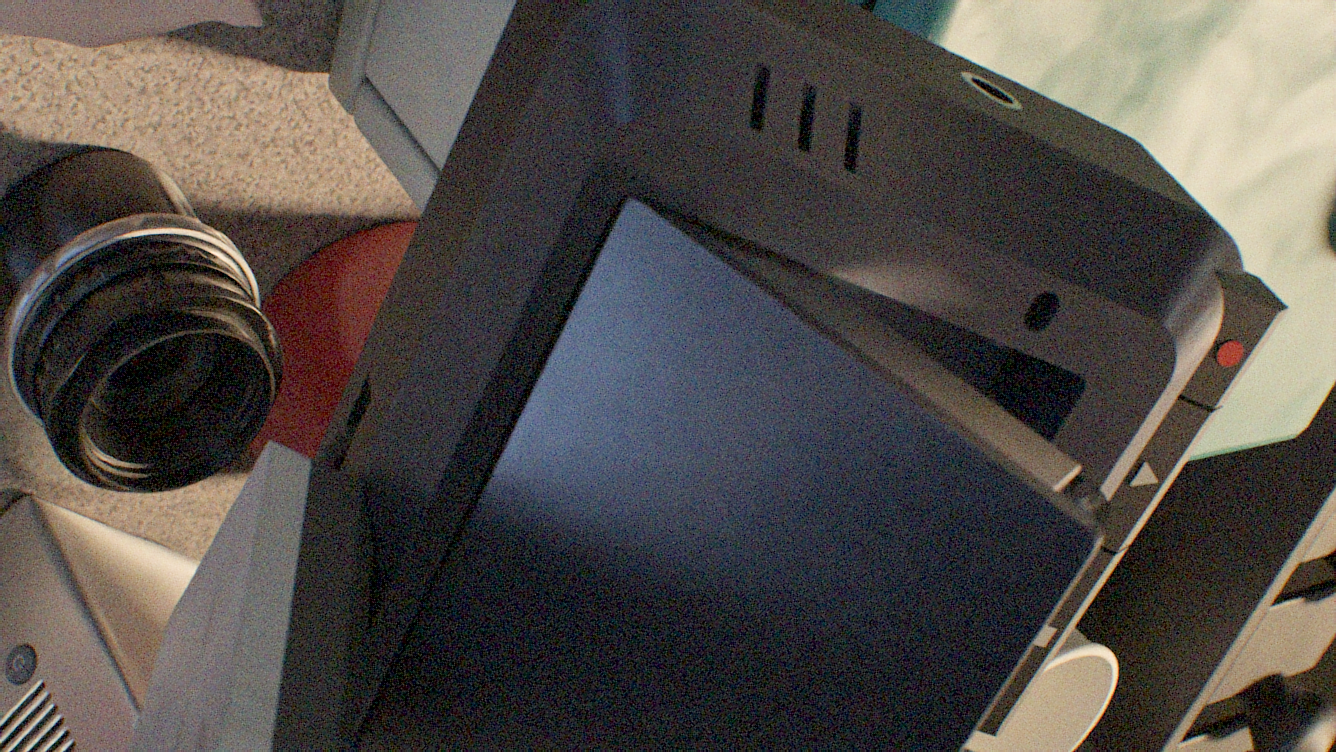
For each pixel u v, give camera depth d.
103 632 0.416
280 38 0.400
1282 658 0.636
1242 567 0.593
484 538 0.121
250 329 0.373
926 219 0.115
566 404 0.116
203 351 0.389
